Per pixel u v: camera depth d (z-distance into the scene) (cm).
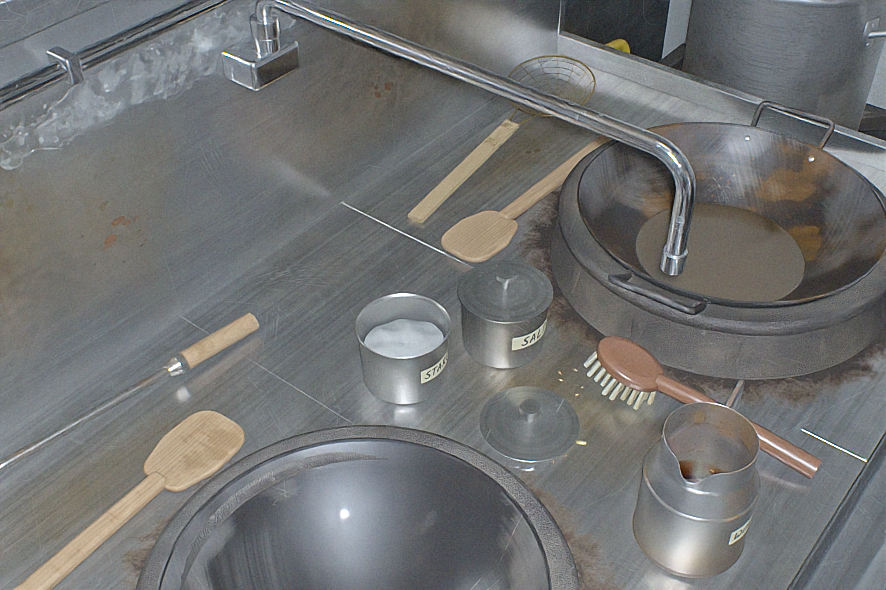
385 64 152.8
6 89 101.9
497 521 105.0
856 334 130.9
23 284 116.8
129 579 108.3
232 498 106.0
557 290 142.4
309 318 138.4
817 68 178.5
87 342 128.3
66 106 111.6
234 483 106.4
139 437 122.9
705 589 107.2
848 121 189.4
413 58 109.6
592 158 148.8
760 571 108.8
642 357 124.8
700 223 151.5
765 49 178.3
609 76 186.4
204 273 140.1
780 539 111.8
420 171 164.2
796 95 182.0
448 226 153.4
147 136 122.3
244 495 106.8
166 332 136.5
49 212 115.6
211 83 126.9
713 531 102.8
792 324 124.9
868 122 207.3
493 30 172.1
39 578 106.5
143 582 98.2
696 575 107.5
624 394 125.4
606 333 135.3
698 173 156.2
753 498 103.3
